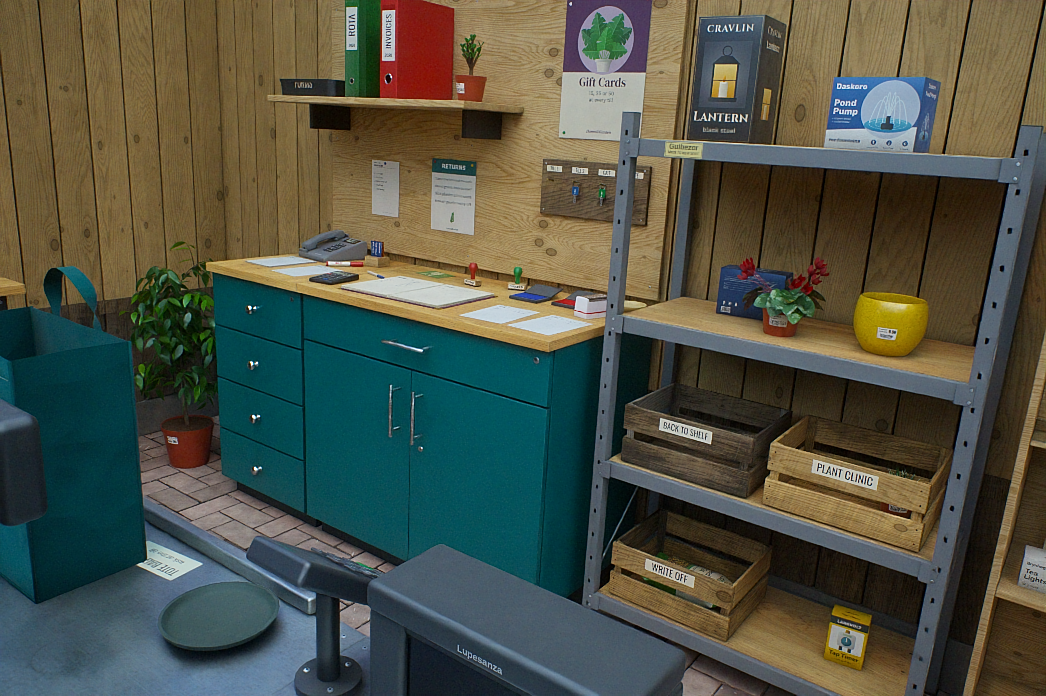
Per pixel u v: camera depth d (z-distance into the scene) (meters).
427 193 3.021
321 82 2.849
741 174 2.325
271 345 2.817
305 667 0.859
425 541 2.525
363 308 2.503
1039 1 1.845
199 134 3.648
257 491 3.137
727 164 2.344
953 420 2.108
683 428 2.130
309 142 3.391
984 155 1.962
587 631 0.687
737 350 1.975
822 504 1.943
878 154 1.709
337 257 3.096
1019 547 2.022
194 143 3.637
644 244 2.524
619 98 2.482
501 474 2.285
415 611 0.710
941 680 2.244
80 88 3.204
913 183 2.066
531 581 2.290
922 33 1.995
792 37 2.177
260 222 3.682
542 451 2.182
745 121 1.988
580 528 2.435
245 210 3.733
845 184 2.164
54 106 3.140
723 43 1.983
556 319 2.331
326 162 3.352
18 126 3.053
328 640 0.825
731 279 2.206
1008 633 2.100
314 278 2.677
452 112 2.882
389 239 3.181
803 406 2.339
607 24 2.462
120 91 3.330
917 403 2.153
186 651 0.889
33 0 3.011
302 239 3.530
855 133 1.844
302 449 2.817
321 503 2.808
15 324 1.117
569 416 2.250
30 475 0.533
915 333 1.834
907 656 2.157
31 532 0.937
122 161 3.392
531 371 2.156
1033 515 2.017
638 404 2.273
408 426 2.477
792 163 1.818
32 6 3.013
